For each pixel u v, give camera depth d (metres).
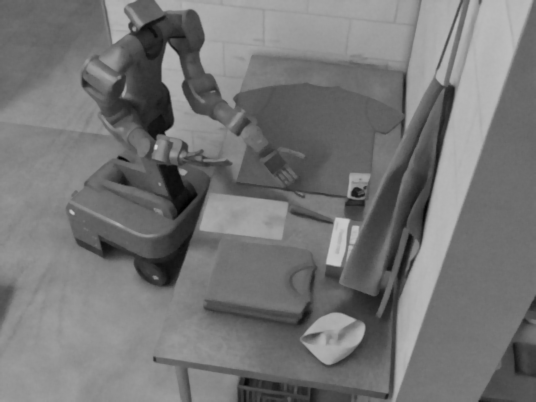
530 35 1.000
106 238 3.109
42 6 4.972
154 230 2.962
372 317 2.192
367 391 2.016
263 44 3.214
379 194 1.876
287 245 2.398
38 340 2.990
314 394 2.838
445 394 1.813
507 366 2.672
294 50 3.210
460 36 1.487
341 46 3.151
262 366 2.057
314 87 3.054
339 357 2.048
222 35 3.214
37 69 4.418
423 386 1.801
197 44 2.637
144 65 2.472
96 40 4.673
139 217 3.014
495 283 1.435
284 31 3.142
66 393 2.815
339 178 2.639
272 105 2.953
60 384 2.843
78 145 3.904
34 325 3.044
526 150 1.159
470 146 1.328
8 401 2.784
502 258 1.373
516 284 1.426
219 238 2.413
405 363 1.849
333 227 2.463
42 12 4.913
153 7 2.364
